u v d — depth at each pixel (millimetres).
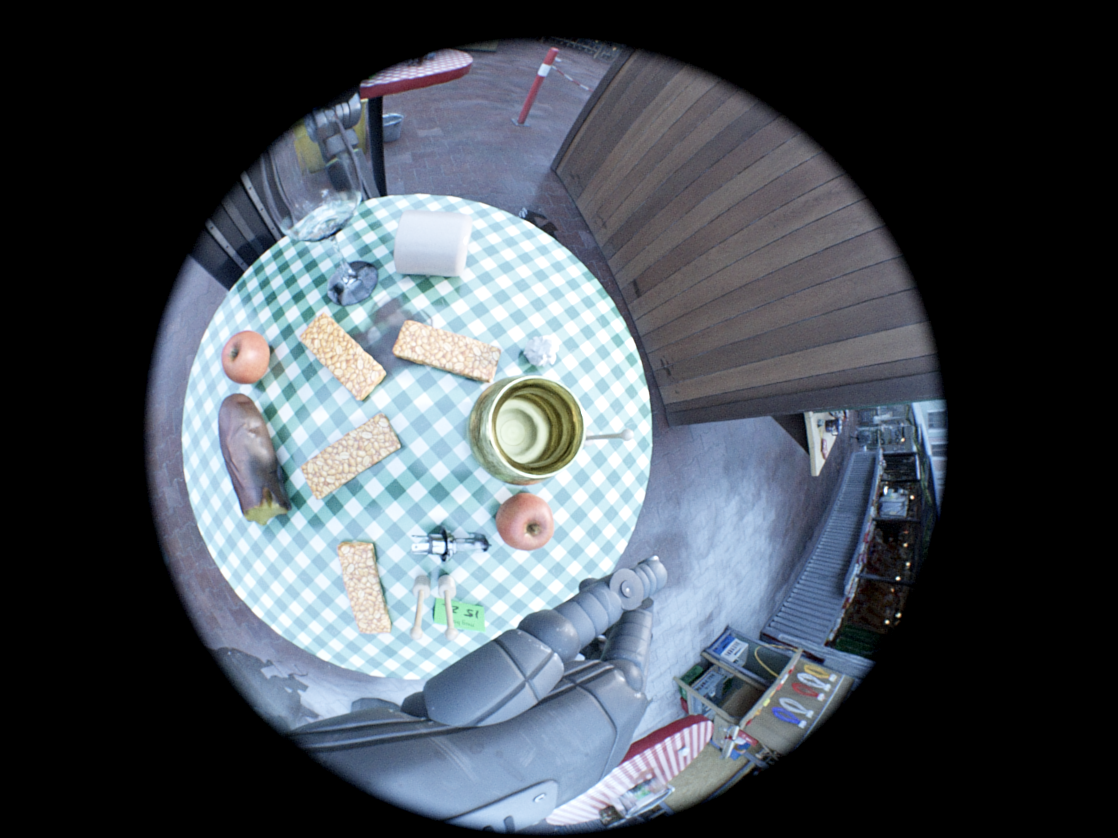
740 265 907
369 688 988
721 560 1968
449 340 288
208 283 690
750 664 1772
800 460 2689
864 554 2176
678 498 1776
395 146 1143
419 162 1222
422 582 259
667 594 1731
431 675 264
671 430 1774
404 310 283
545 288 347
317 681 861
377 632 237
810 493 2874
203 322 713
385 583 260
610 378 374
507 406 317
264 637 775
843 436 4004
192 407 164
